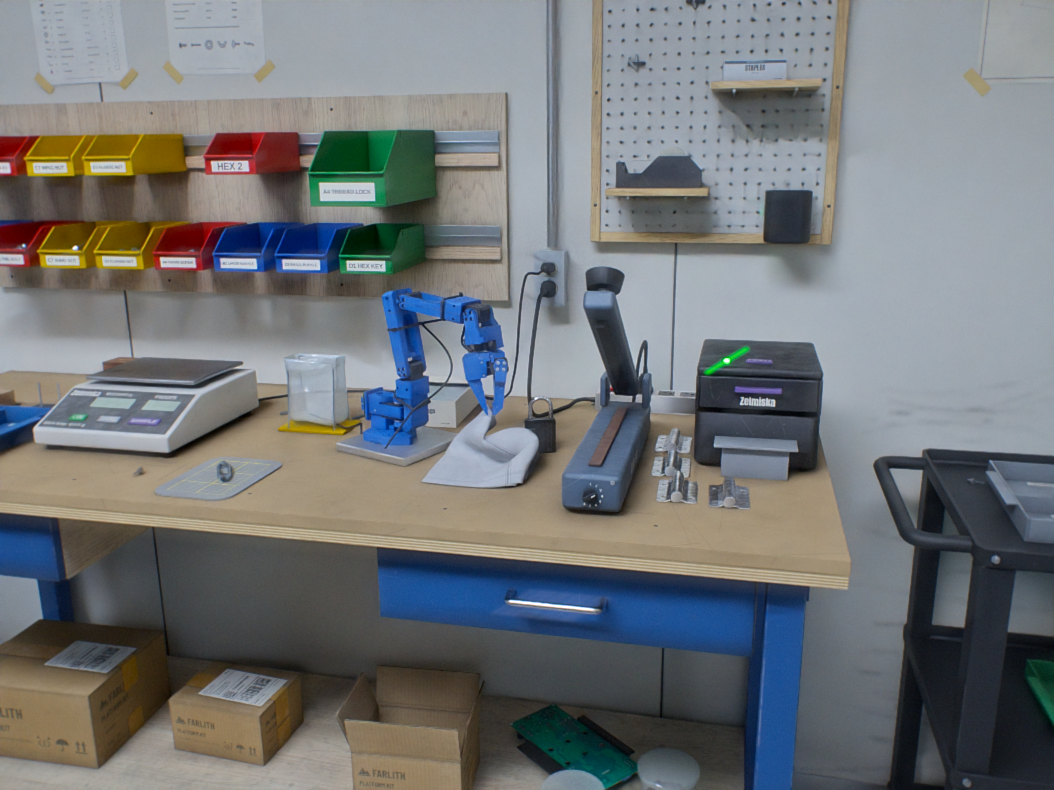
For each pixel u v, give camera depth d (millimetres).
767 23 1617
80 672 1890
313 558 2138
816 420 1415
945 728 1489
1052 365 1674
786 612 1210
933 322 1702
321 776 1823
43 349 2165
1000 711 1533
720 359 1477
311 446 1595
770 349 1548
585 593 1271
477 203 1821
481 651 2098
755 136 1668
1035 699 1565
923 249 1675
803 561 1141
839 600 1875
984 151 1613
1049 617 1788
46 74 1984
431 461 1511
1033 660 1618
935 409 1740
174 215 1978
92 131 1973
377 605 2130
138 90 1946
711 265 1767
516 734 1950
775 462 1404
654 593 1247
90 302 2104
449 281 1875
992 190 1625
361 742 1700
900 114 1628
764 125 1660
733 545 1178
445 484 1400
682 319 1805
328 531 1288
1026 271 1645
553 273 1793
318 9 1817
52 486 1412
